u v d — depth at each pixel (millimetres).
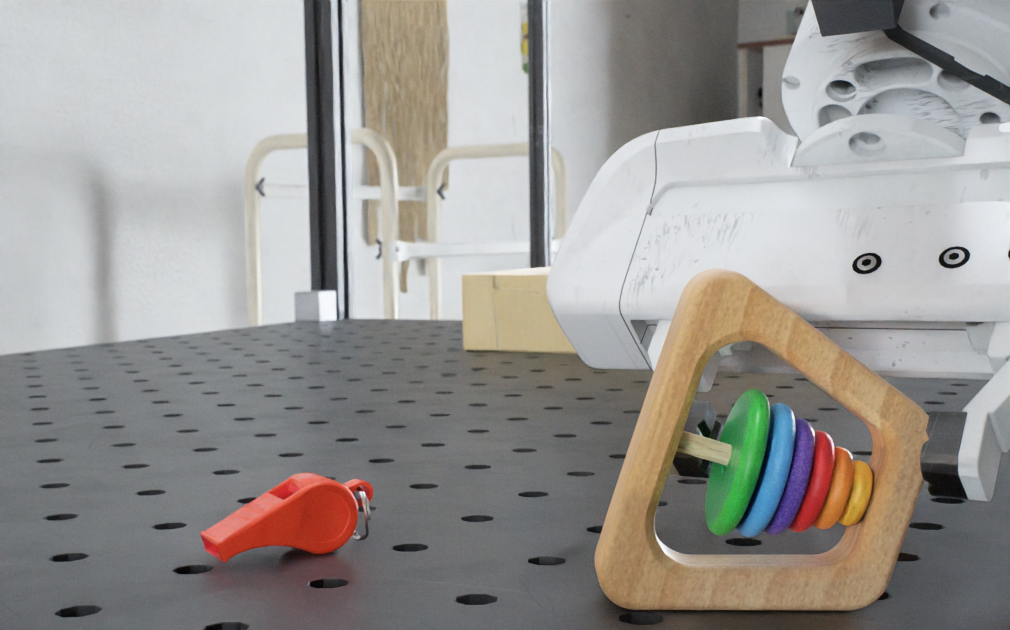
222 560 454
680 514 528
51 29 2114
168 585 434
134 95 2277
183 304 2391
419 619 390
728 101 5286
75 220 2159
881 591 393
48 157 2108
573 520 519
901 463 391
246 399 915
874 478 399
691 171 476
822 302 417
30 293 2078
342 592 421
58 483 618
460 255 2292
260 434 756
